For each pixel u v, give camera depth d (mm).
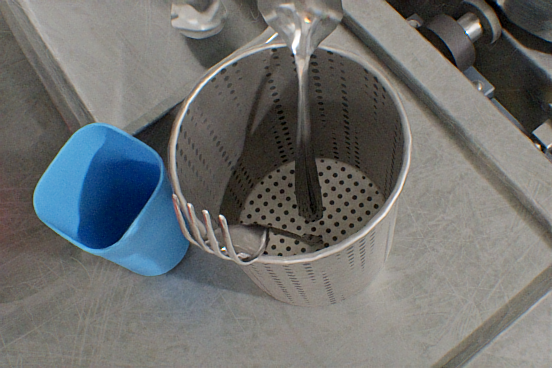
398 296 405
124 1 515
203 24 485
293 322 408
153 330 418
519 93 805
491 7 771
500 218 413
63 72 494
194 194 338
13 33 483
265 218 433
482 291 399
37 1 529
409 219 421
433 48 448
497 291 397
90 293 432
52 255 446
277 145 419
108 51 499
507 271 401
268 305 414
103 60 497
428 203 423
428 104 443
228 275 424
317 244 402
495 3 729
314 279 334
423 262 410
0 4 496
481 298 397
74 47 505
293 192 437
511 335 374
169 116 472
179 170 317
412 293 404
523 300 390
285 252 423
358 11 466
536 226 408
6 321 433
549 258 400
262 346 405
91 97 486
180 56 488
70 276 439
